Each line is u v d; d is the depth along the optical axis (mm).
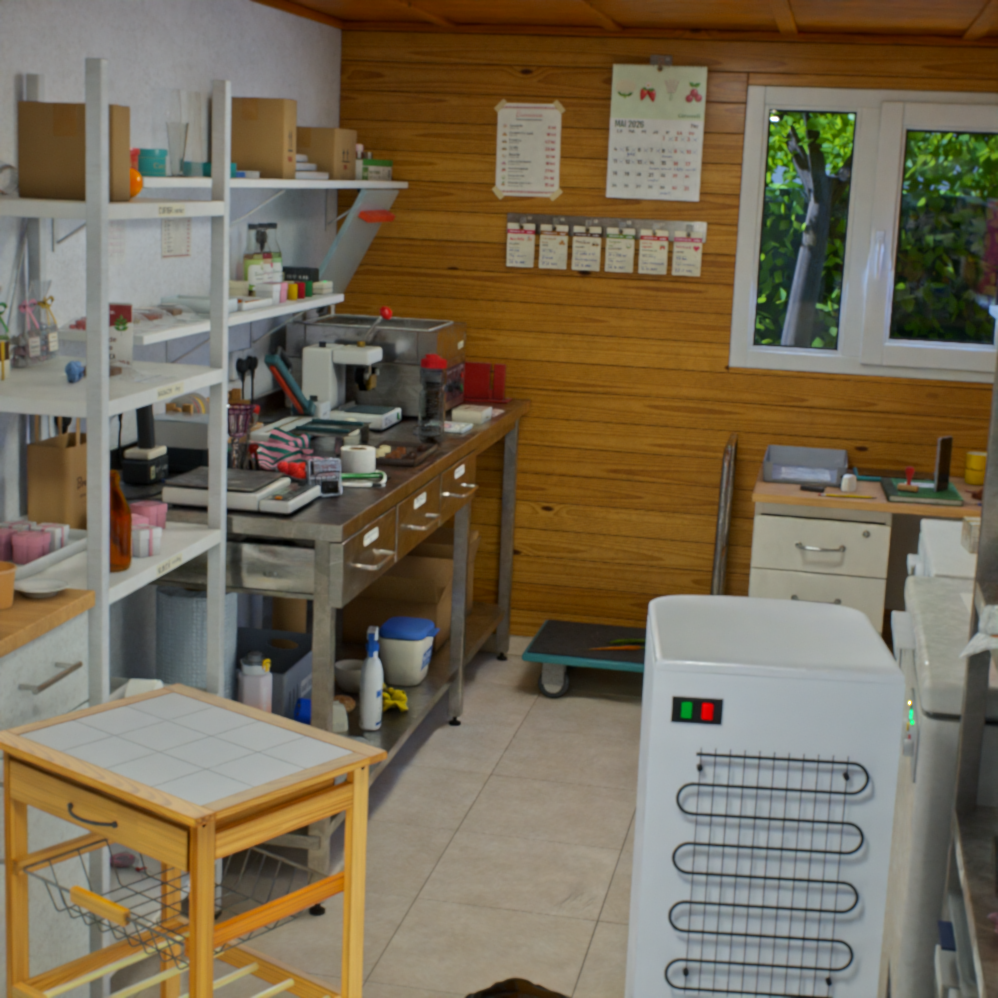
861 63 5255
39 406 2927
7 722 2649
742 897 2158
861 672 2095
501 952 3599
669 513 5632
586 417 5631
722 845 2132
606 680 5583
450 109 5540
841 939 2160
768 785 2128
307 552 3590
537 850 4151
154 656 4405
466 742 4916
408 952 3581
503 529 5667
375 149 5616
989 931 2270
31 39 3485
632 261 5473
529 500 5724
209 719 2629
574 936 3690
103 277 2867
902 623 3189
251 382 4880
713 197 5419
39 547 3133
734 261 5442
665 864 2156
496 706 5261
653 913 2169
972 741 2690
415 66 5538
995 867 2400
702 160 5405
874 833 2131
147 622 4340
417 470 4208
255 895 3827
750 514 5577
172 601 4110
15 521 3253
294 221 5250
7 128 3415
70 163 2991
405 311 5692
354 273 5704
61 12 3606
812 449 5470
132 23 3964
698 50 5347
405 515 4065
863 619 2356
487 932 3691
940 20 4748
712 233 5440
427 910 3788
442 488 4439
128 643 4230
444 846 4152
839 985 2172
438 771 4668
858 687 2097
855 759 2114
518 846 4171
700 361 5521
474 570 5805
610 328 5561
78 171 2992
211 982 2325
